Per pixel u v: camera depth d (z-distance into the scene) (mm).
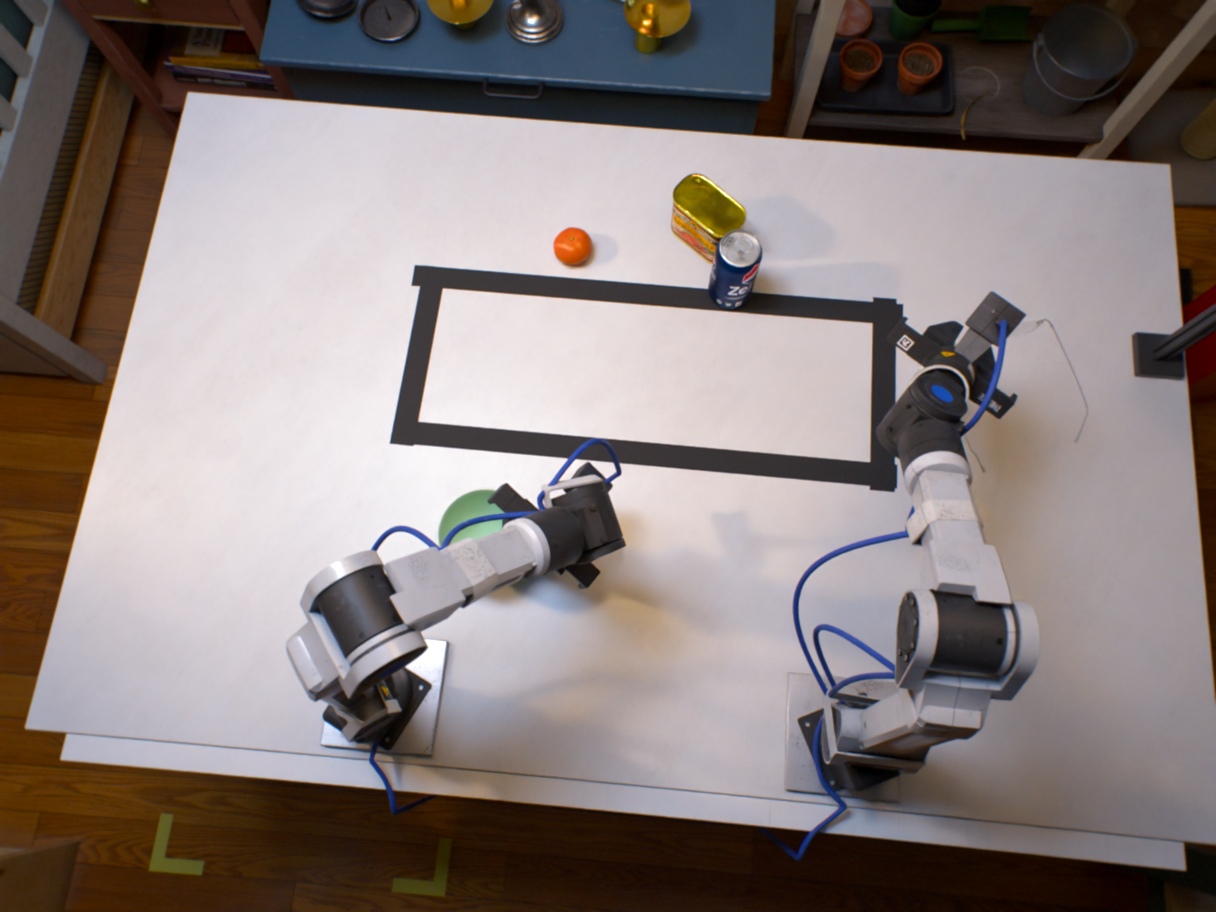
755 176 1301
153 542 1161
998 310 936
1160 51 2088
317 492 1178
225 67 1937
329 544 1159
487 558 787
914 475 825
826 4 1603
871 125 1914
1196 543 1153
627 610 1134
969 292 1249
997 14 1950
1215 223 2086
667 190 1296
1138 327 1234
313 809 1756
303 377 1221
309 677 745
